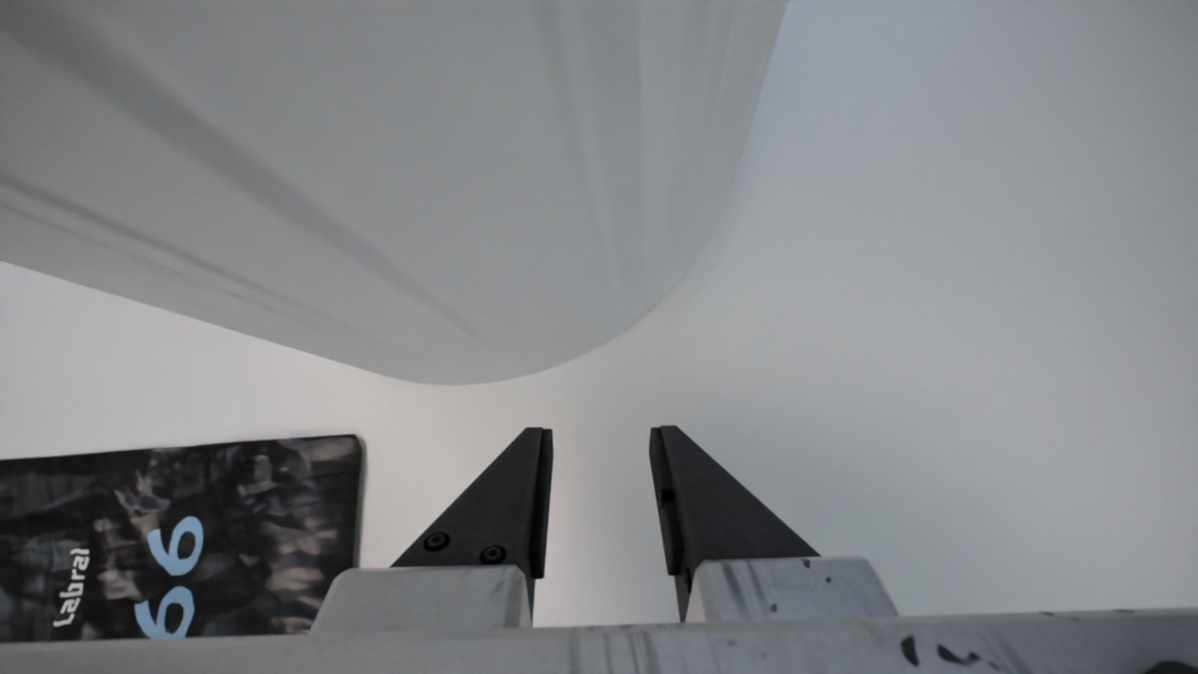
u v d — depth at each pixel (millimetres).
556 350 192
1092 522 176
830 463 191
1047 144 214
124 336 244
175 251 79
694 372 207
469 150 75
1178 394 183
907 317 202
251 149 61
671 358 209
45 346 248
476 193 85
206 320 126
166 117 54
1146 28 223
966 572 177
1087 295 196
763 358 205
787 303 210
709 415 201
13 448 235
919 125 223
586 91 78
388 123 65
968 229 209
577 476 201
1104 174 208
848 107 230
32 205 64
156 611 205
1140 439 181
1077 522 177
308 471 206
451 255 100
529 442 94
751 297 212
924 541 181
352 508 204
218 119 56
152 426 230
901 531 183
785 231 218
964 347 197
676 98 97
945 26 235
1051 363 191
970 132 220
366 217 80
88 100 50
